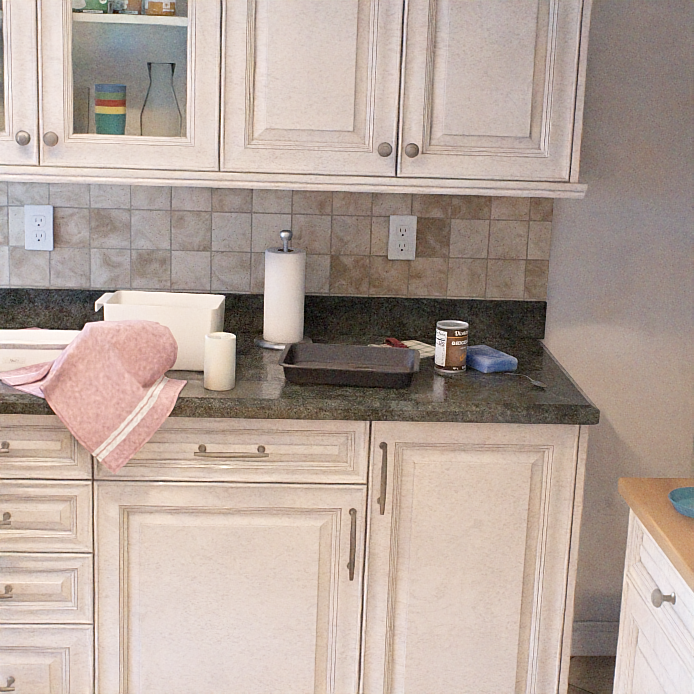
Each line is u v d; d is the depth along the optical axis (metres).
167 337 2.939
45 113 3.026
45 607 3.006
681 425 3.658
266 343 3.347
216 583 3.016
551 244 3.518
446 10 3.027
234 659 3.062
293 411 2.899
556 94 3.081
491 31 3.039
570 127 3.098
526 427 2.974
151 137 3.058
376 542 3.018
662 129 3.463
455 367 3.179
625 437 3.656
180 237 3.446
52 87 3.014
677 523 2.409
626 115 3.449
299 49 3.023
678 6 3.392
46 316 3.463
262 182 3.079
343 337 3.491
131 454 2.889
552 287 3.545
